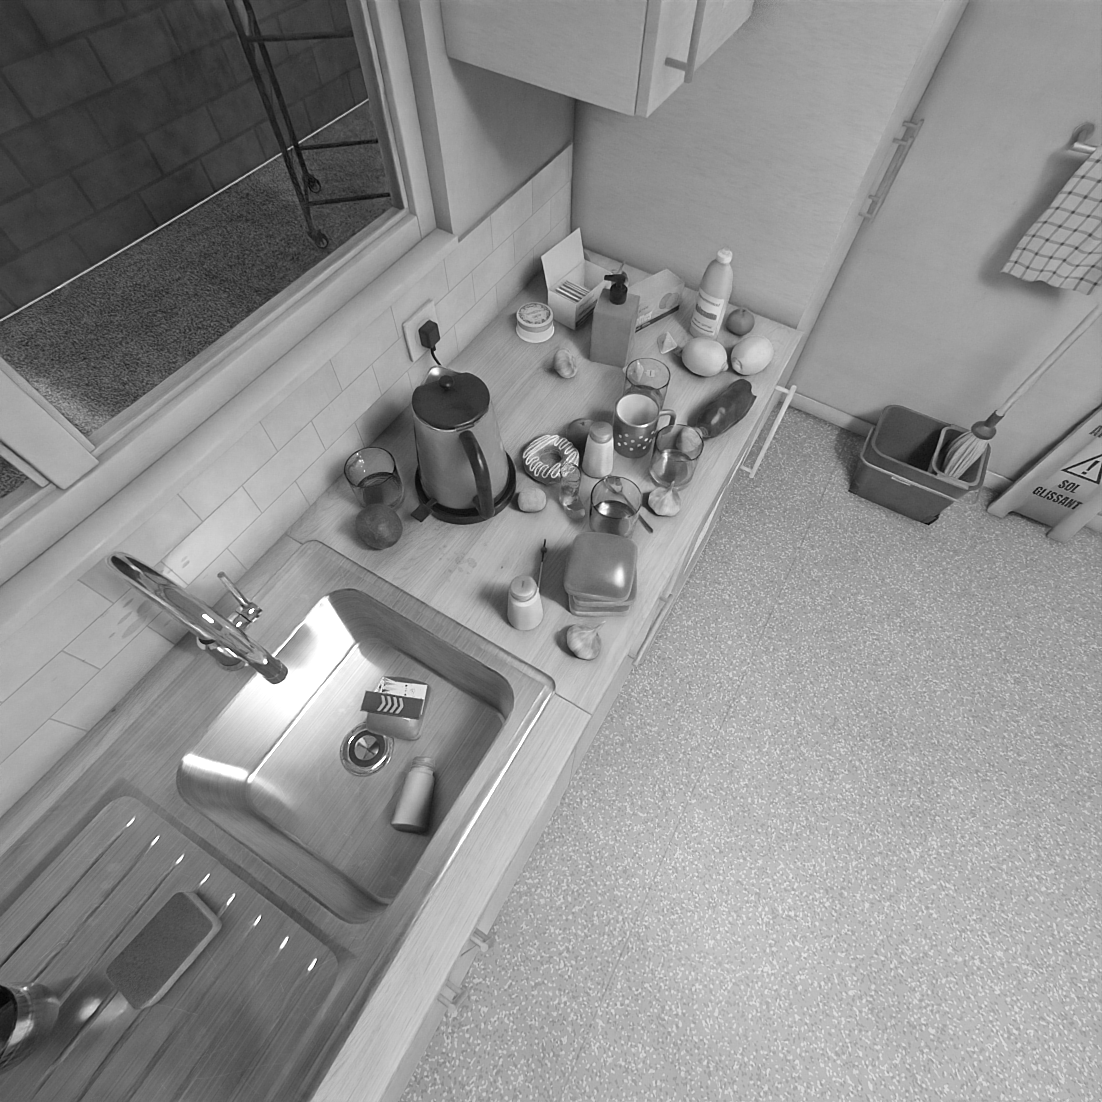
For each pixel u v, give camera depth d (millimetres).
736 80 1062
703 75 1081
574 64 800
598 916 1534
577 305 1261
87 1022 698
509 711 979
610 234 1417
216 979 720
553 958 1487
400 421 1166
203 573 907
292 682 988
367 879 920
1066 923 1567
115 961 700
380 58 845
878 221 1803
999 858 1635
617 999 1450
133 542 777
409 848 943
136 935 713
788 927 1536
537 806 823
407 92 895
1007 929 1554
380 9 799
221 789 916
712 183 1211
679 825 1649
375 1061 684
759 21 988
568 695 903
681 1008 1446
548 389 1220
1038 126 1489
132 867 775
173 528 822
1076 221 1511
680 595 2007
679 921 1535
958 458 1986
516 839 802
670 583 1368
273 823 954
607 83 796
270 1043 693
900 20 907
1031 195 1587
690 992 1462
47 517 713
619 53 763
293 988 716
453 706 1059
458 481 971
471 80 950
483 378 1231
